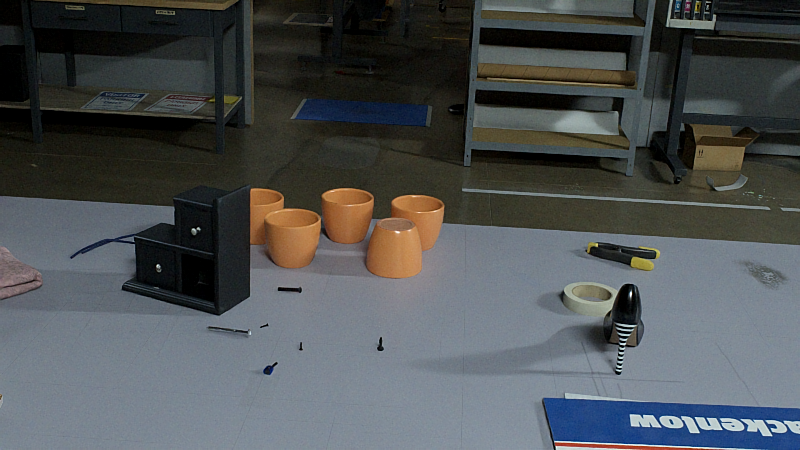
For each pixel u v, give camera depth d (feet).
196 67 21.194
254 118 22.204
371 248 6.834
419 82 26.443
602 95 18.772
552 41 20.520
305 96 24.392
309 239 6.797
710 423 5.147
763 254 7.516
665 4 18.303
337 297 6.469
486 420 5.131
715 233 16.471
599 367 5.722
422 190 17.937
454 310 6.359
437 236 7.299
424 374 5.559
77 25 18.726
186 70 21.232
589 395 5.391
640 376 5.642
